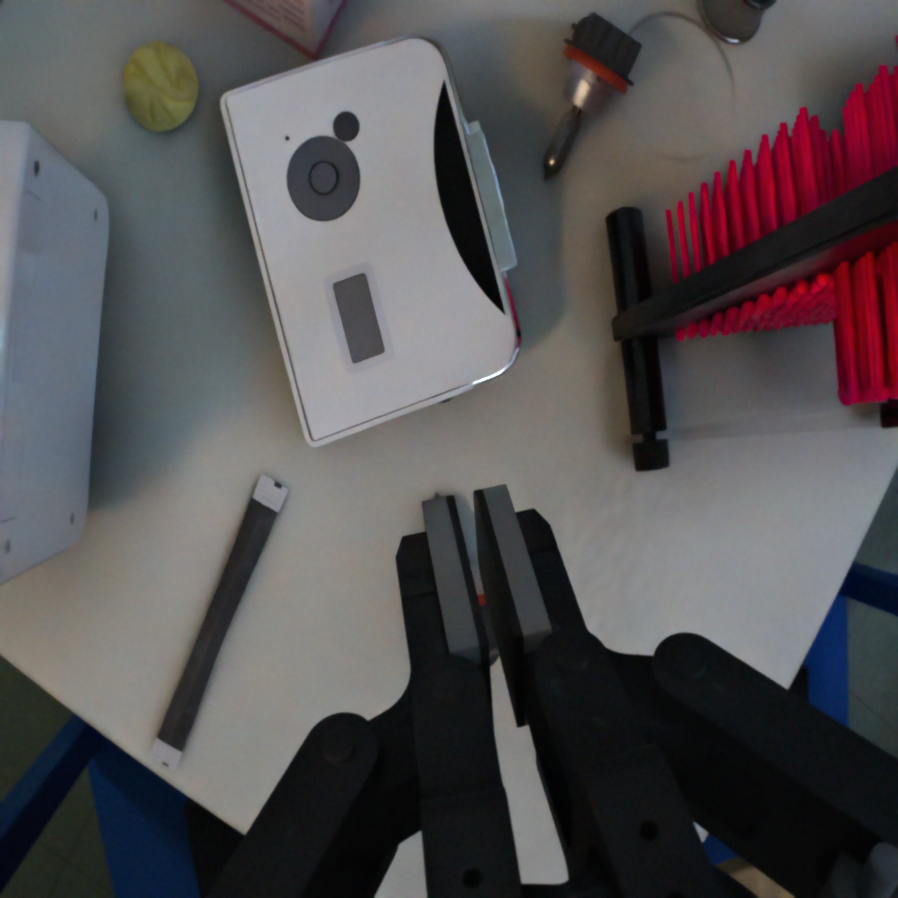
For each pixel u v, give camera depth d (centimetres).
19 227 19.0
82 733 85.1
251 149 25.2
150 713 29.0
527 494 30.7
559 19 29.9
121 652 28.8
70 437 24.8
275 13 26.3
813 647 105.4
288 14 25.8
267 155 25.3
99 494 28.3
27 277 19.9
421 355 26.4
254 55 28.2
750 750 10.2
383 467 29.9
